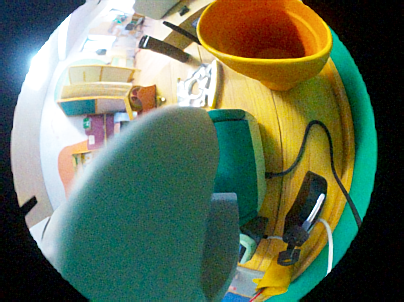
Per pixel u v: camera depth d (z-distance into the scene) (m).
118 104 2.148
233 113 0.104
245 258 0.119
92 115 2.089
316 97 0.087
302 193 0.100
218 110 0.101
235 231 0.051
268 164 0.165
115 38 2.041
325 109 0.079
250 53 0.125
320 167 0.097
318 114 0.091
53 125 1.171
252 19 0.064
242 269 0.188
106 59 2.098
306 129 0.109
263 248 0.164
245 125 0.108
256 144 0.125
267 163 0.166
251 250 0.116
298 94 0.110
